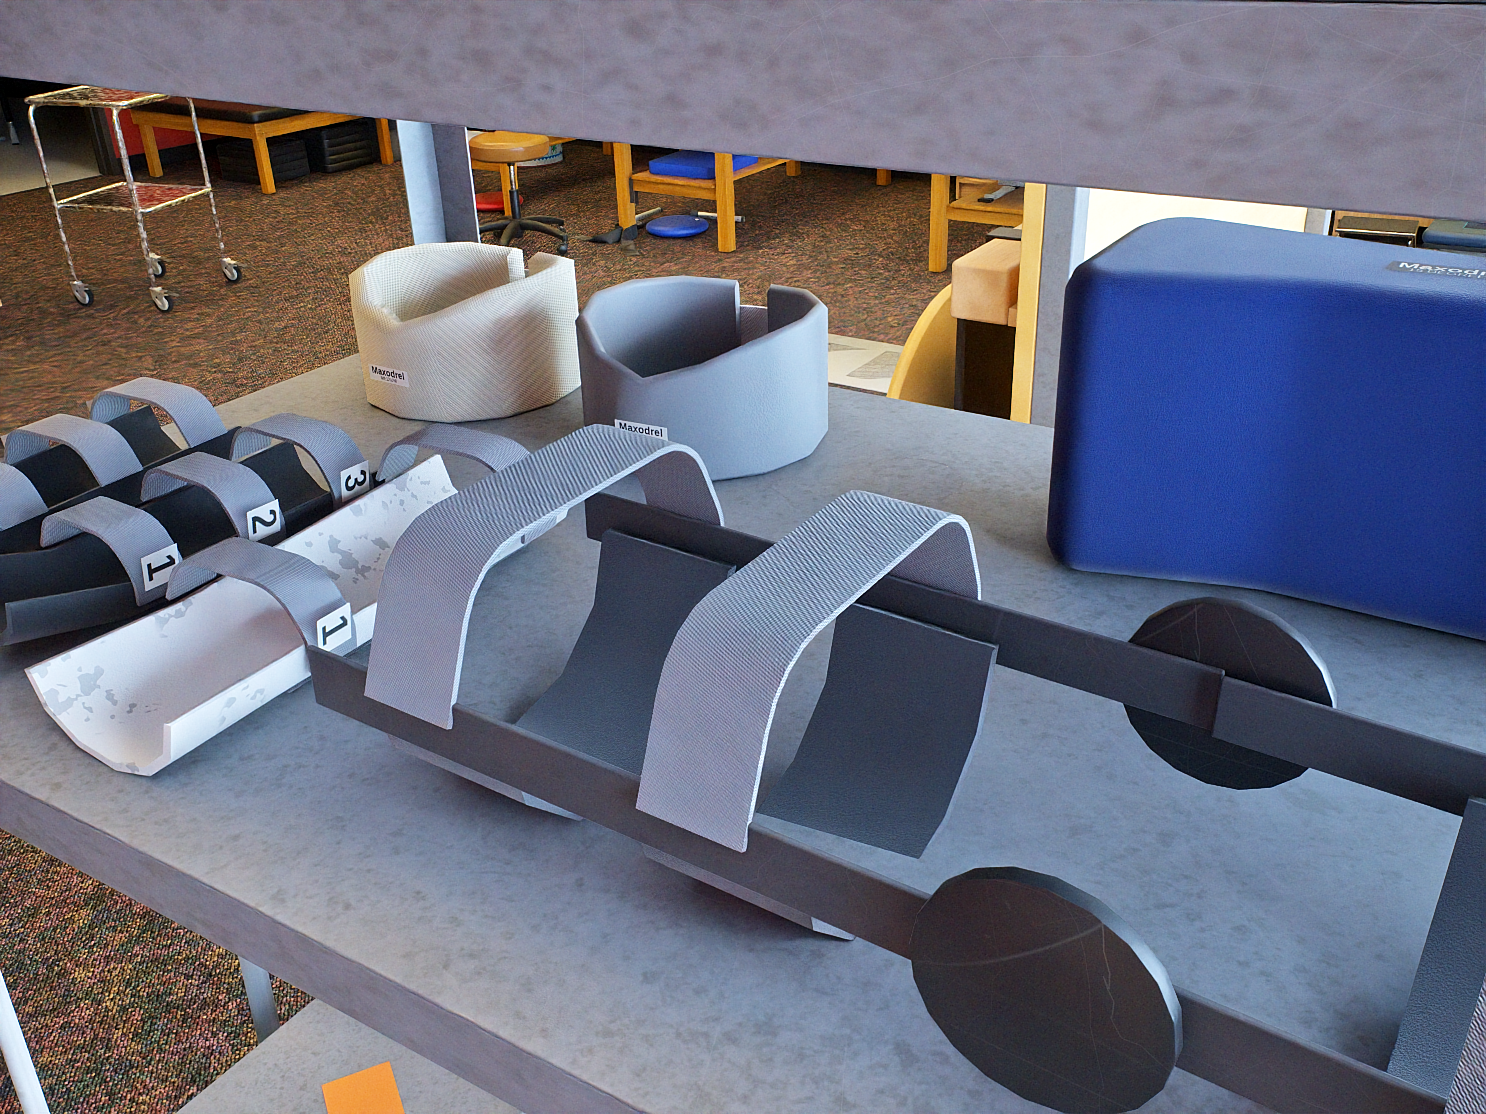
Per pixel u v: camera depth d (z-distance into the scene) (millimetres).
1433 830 500
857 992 436
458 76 284
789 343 774
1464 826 428
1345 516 614
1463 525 589
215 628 621
